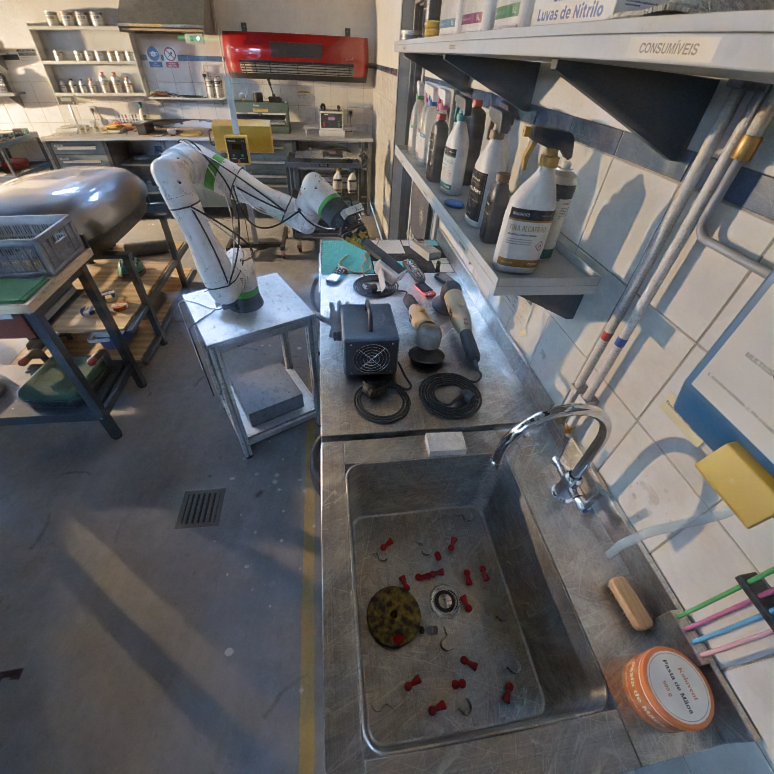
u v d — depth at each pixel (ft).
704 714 1.741
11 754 3.544
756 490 1.334
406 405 3.525
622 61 1.154
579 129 2.813
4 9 11.297
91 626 4.463
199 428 6.898
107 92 12.959
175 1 11.244
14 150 13.966
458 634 2.896
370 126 15.213
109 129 12.795
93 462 6.217
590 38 1.273
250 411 6.201
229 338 4.850
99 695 3.975
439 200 3.550
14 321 4.782
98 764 3.561
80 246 5.633
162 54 12.756
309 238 13.819
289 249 13.003
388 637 2.791
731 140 1.621
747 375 1.396
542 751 1.791
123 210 7.315
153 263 9.246
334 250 6.107
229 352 8.603
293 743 3.803
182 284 10.067
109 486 5.905
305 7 12.450
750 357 1.382
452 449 3.093
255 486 6.069
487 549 3.420
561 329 3.220
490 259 2.725
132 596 4.750
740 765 1.775
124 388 7.561
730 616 1.842
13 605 4.556
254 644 4.452
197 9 11.308
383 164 12.720
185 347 8.658
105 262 9.183
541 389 3.494
